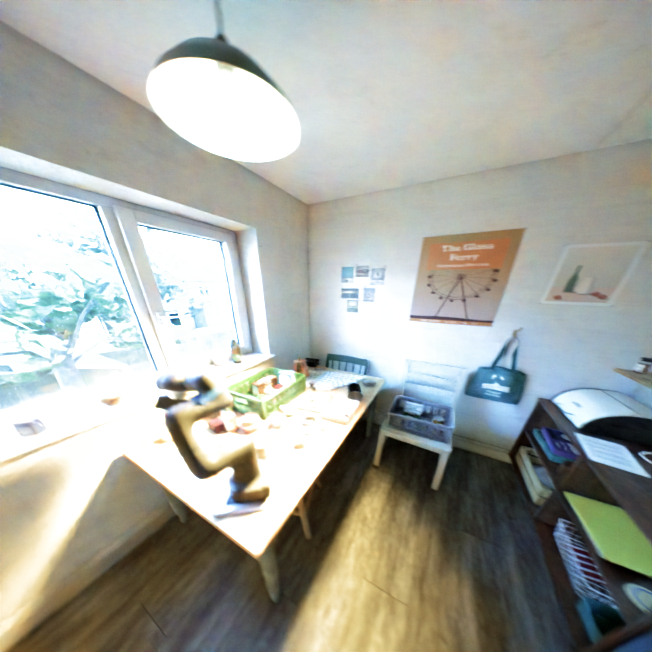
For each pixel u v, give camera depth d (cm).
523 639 78.7
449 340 148.6
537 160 101.4
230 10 48.4
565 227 105.1
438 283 138.7
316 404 124.3
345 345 189.6
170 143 83.0
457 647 76.7
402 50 55.9
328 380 161.4
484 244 121.1
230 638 77.9
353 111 75.4
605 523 83.4
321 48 55.8
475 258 125.2
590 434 99.6
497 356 136.0
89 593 88.7
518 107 72.7
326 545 106.6
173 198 87.8
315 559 101.0
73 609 84.2
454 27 50.9
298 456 88.0
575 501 92.0
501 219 114.5
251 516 64.6
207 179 97.1
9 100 54.0
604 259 102.9
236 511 65.0
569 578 87.9
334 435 100.9
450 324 144.6
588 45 54.2
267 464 75.3
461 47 55.1
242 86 48.8
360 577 94.9
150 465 82.4
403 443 178.4
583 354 119.3
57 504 78.3
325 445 94.4
